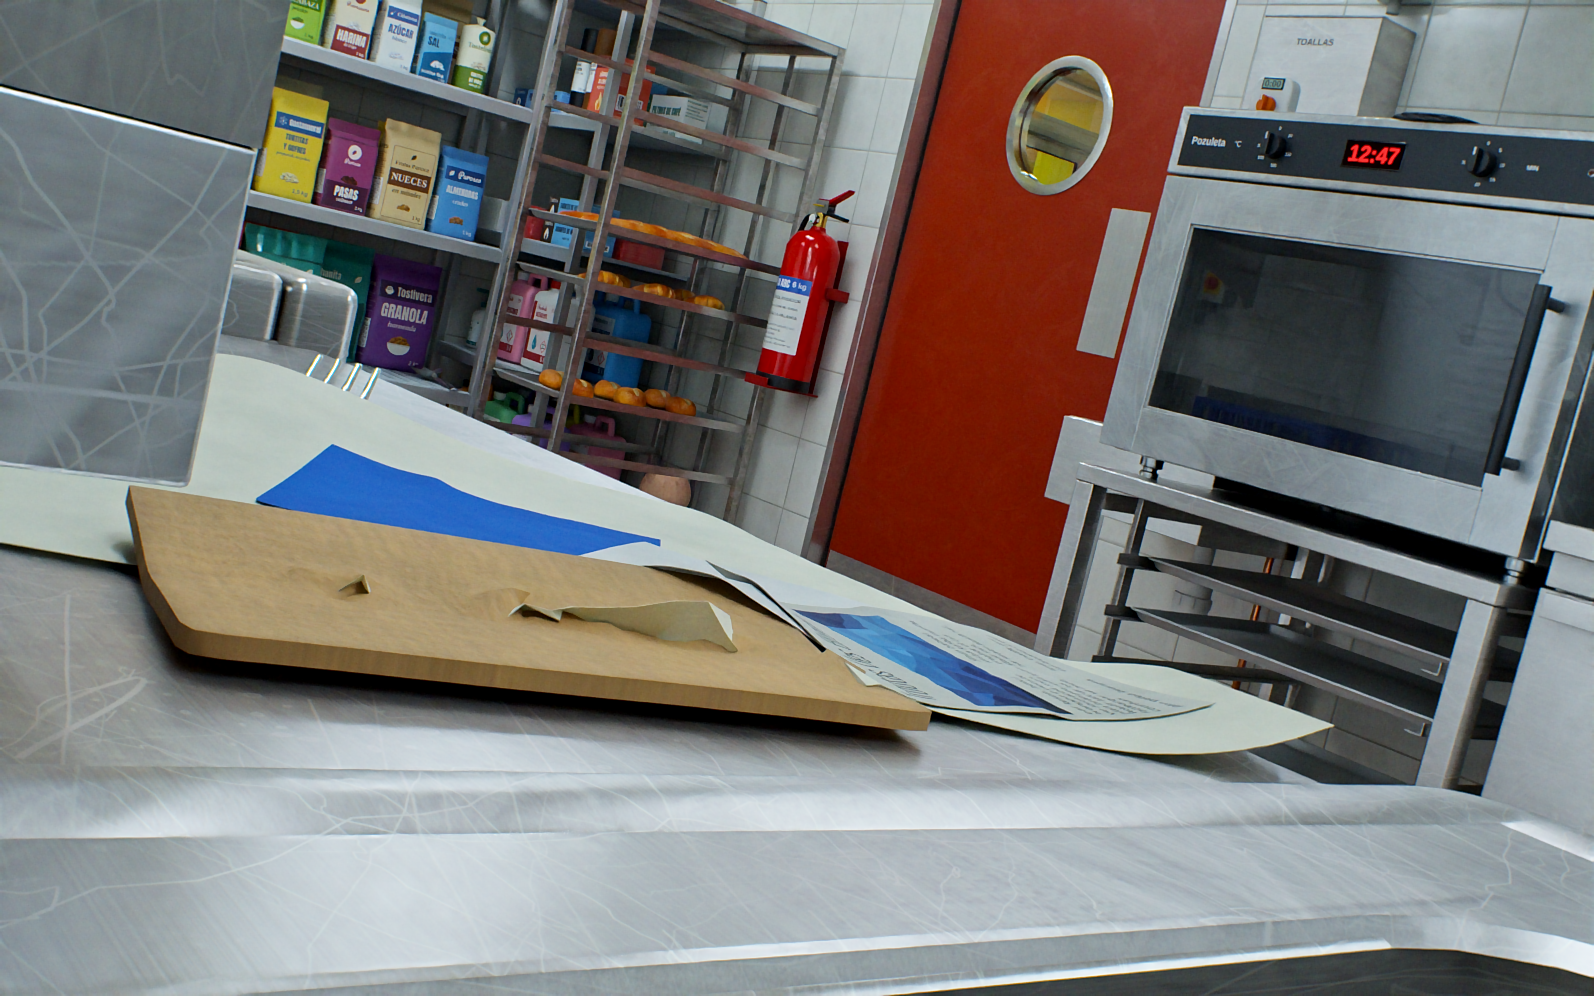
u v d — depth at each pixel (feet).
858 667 1.018
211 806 0.501
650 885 0.533
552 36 16.246
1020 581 13.169
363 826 0.522
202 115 0.611
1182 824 0.771
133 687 0.708
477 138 17.548
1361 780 9.475
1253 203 8.804
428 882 0.493
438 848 0.522
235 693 0.733
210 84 0.610
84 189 0.593
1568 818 7.246
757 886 0.556
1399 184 8.143
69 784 0.488
